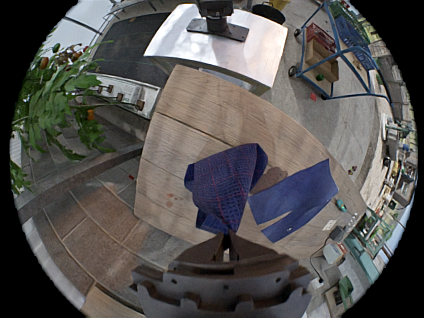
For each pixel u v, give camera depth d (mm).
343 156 1042
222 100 272
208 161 274
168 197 358
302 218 347
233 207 150
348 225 373
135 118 1147
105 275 120
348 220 358
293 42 750
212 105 277
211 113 283
